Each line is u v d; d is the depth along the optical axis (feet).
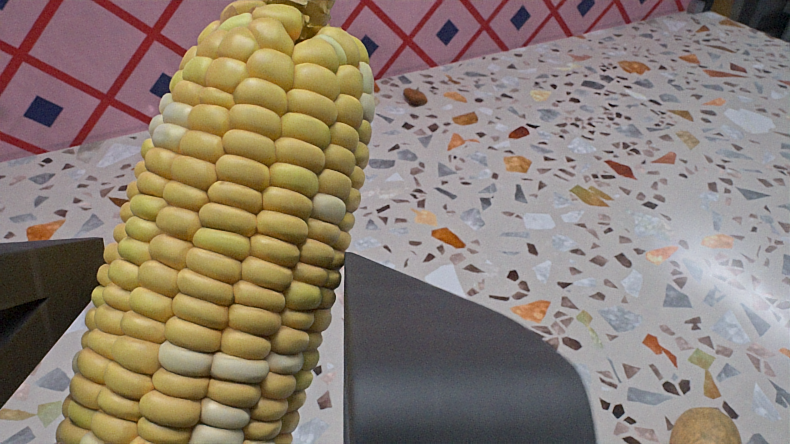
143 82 2.120
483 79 2.636
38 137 2.060
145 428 0.326
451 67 2.719
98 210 1.869
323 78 0.356
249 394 0.339
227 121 0.341
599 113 2.431
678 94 2.576
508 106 2.455
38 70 1.934
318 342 0.388
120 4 1.933
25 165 2.042
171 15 2.029
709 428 1.174
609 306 1.619
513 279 1.688
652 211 1.945
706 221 1.913
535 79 2.649
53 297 0.356
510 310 1.598
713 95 2.577
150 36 2.037
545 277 1.697
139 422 0.331
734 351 1.514
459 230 1.844
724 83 2.668
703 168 2.145
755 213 1.952
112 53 2.011
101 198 1.916
